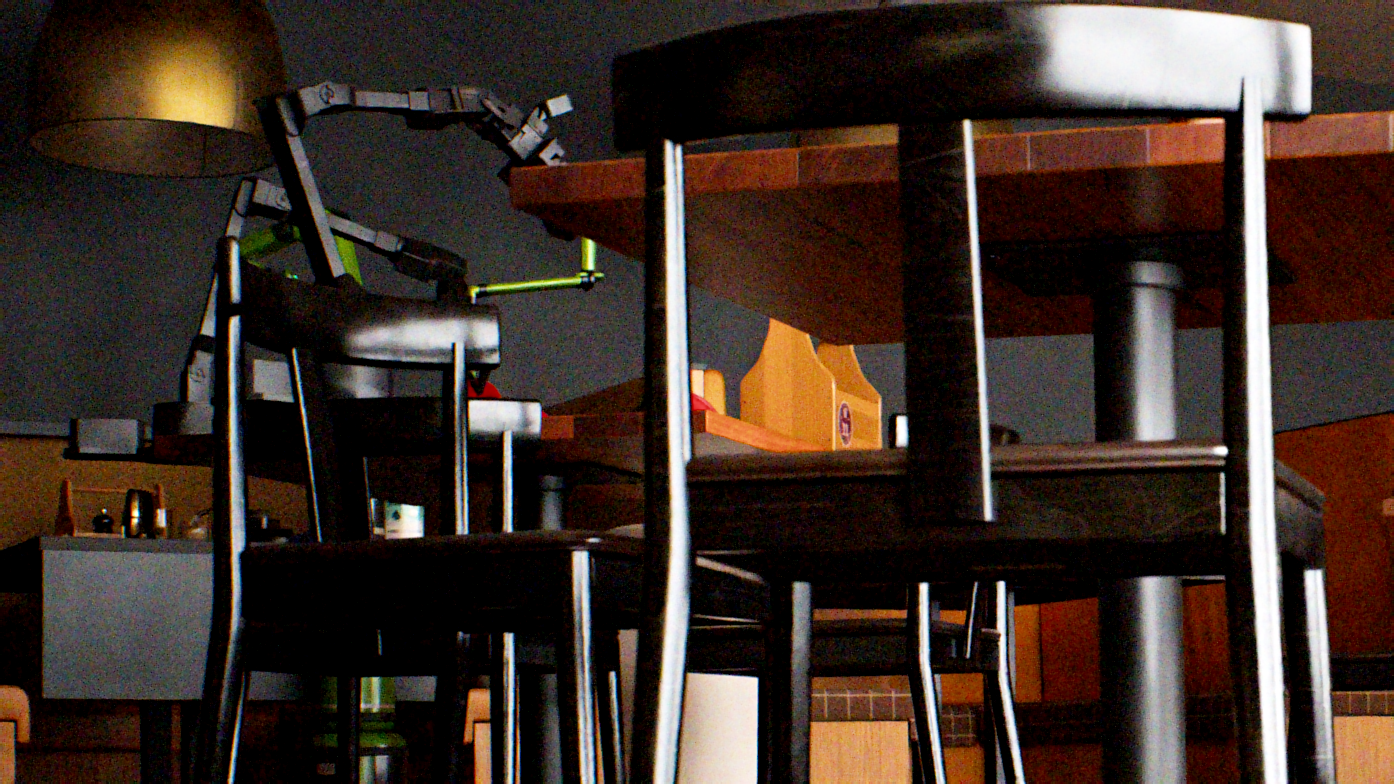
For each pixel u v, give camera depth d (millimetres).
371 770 5797
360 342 2943
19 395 7543
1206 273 2745
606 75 8615
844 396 4612
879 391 9048
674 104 1969
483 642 3797
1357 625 7806
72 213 7665
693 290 8719
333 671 4021
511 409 3818
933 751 4061
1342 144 2257
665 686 1931
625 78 2002
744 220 2453
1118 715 2641
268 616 2618
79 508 7507
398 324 2988
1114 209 2454
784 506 1956
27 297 7576
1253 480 1929
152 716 6577
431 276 4604
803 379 4561
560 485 4407
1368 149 2253
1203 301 2952
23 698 5648
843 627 4105
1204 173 2314
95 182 7709
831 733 6687
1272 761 1893
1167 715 2644
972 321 1928
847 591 7506
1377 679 5706
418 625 2853
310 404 2845
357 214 8138
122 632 5732
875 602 7911
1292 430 8177
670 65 1971
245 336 2743
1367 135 2255
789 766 2312
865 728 6738
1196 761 7603
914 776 7815
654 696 1928
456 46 8350
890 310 2955
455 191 8313
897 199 2384
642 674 1934
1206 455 1937
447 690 2991
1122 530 1939
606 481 4511
